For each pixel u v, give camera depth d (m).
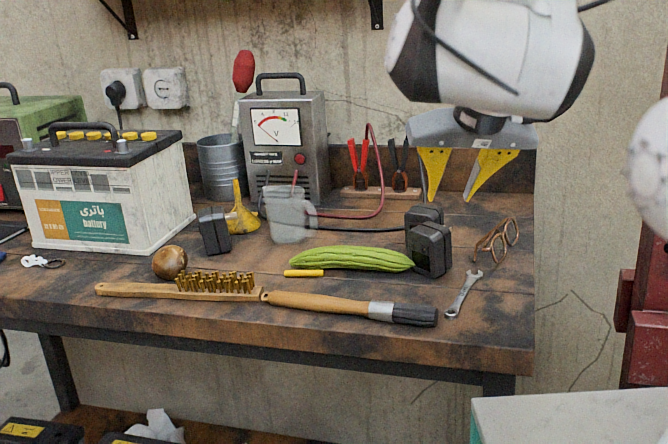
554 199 1.226
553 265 1.282
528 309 0.815
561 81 0.533
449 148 0.751
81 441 1.457
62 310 0.926
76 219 1.063
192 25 1.291
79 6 1.346
